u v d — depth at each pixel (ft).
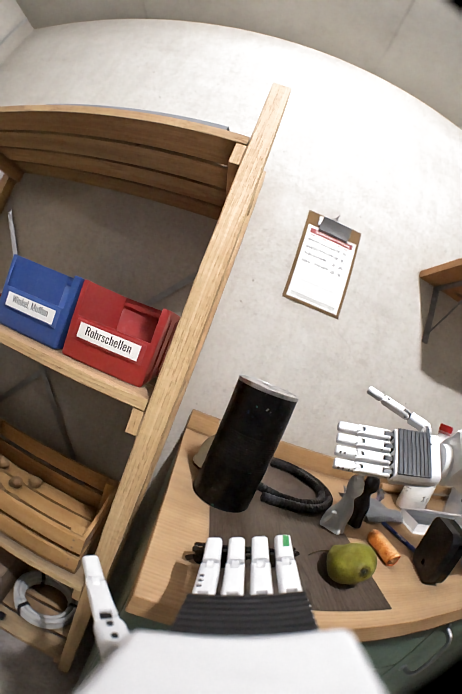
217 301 2.253
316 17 1.833
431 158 2.255
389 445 1.113
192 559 0.876
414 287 2.288
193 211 2.391
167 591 0.685
